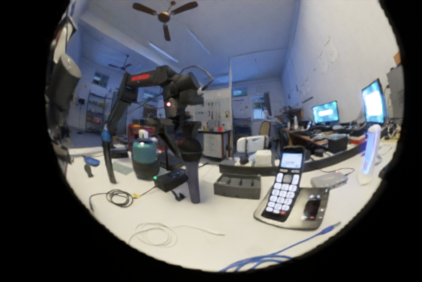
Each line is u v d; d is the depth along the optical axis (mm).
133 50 2042
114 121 317
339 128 561
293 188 111
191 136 248
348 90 635
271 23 1900
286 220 66
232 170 329
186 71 4144
